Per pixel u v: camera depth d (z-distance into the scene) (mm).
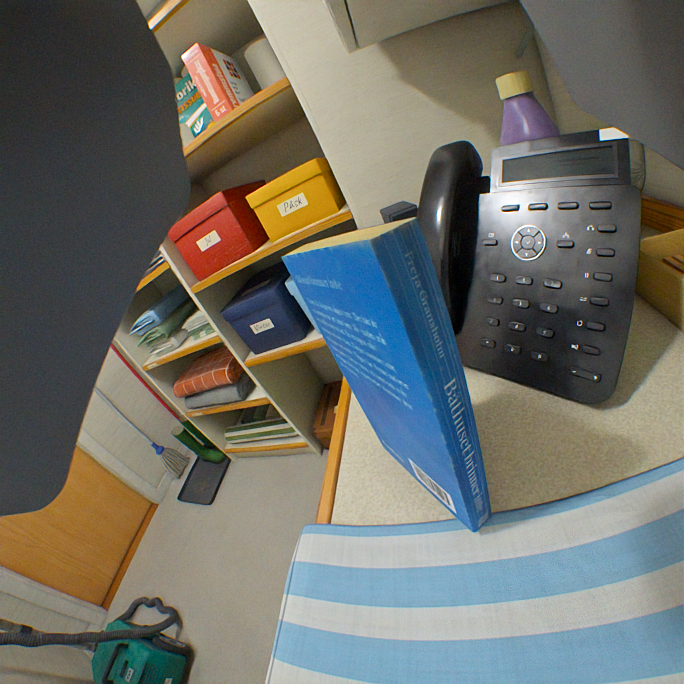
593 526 111
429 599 123
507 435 192
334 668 103
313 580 153
